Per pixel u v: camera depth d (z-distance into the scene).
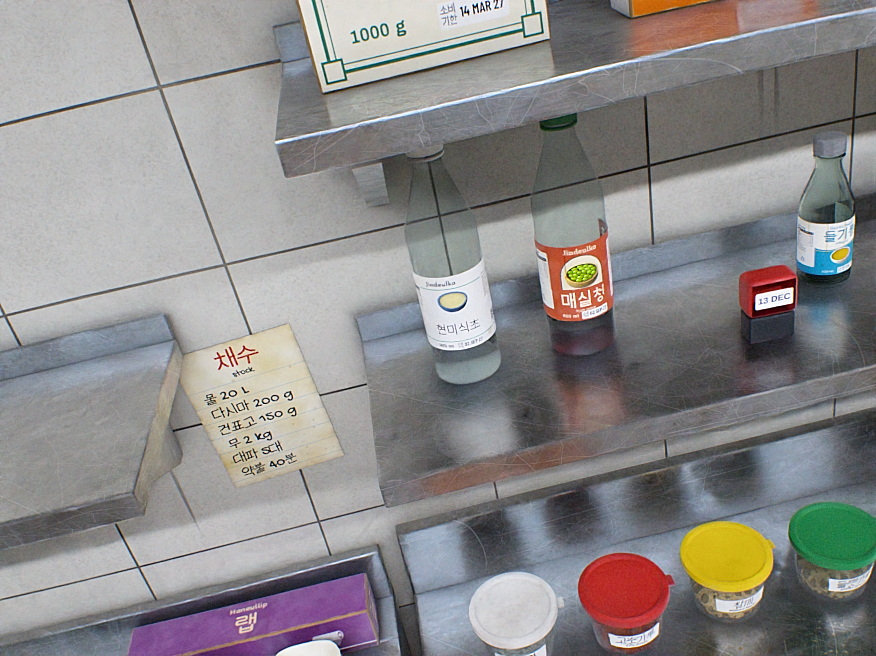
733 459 1.168
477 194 0.946
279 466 1.089
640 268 1.010
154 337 0.954
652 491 1.174
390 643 1.137
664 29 0.663
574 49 0.662
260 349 0.999
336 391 1.047
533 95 0.608
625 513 1.187
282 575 1.158
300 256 0.950
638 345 0.885
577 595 1.148
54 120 0.837
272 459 1.082
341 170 0.908
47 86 0.820
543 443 0.774
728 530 1.090
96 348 0.950
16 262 0.902
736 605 1.040
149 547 1.123
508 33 0.693
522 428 0.799
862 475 1.224
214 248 0.929
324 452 1.090
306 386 1.035
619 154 0.950
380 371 0.935
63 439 0.820
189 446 1.053
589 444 0.780
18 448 0.821
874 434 1.187
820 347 0.824
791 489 1.215
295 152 0.601
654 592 1.027
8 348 0.950
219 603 1.162
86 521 0.733
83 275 0.921
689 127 0.947
